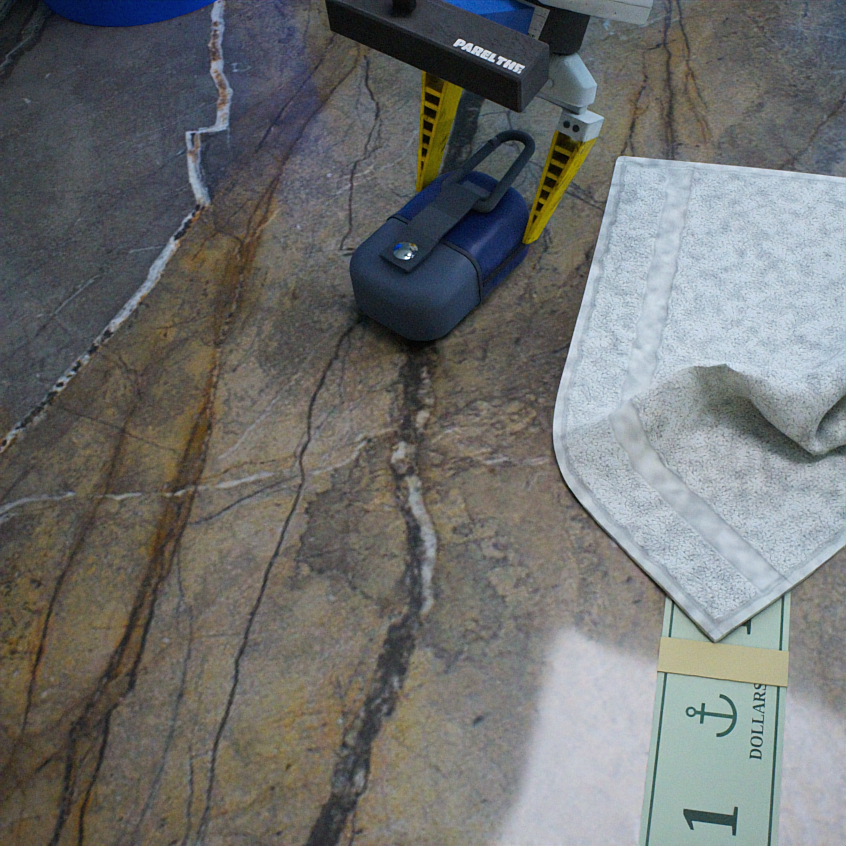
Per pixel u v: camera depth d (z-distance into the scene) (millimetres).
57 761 669
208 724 674
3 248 913
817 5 989
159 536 749
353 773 650
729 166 882
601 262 840
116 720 681
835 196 855
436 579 714
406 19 667
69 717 684
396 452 769
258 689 684
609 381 780
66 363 839
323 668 688
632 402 736
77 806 653
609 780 634
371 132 946
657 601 691
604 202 878
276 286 861
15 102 1016
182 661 698
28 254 906
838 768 625
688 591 687
